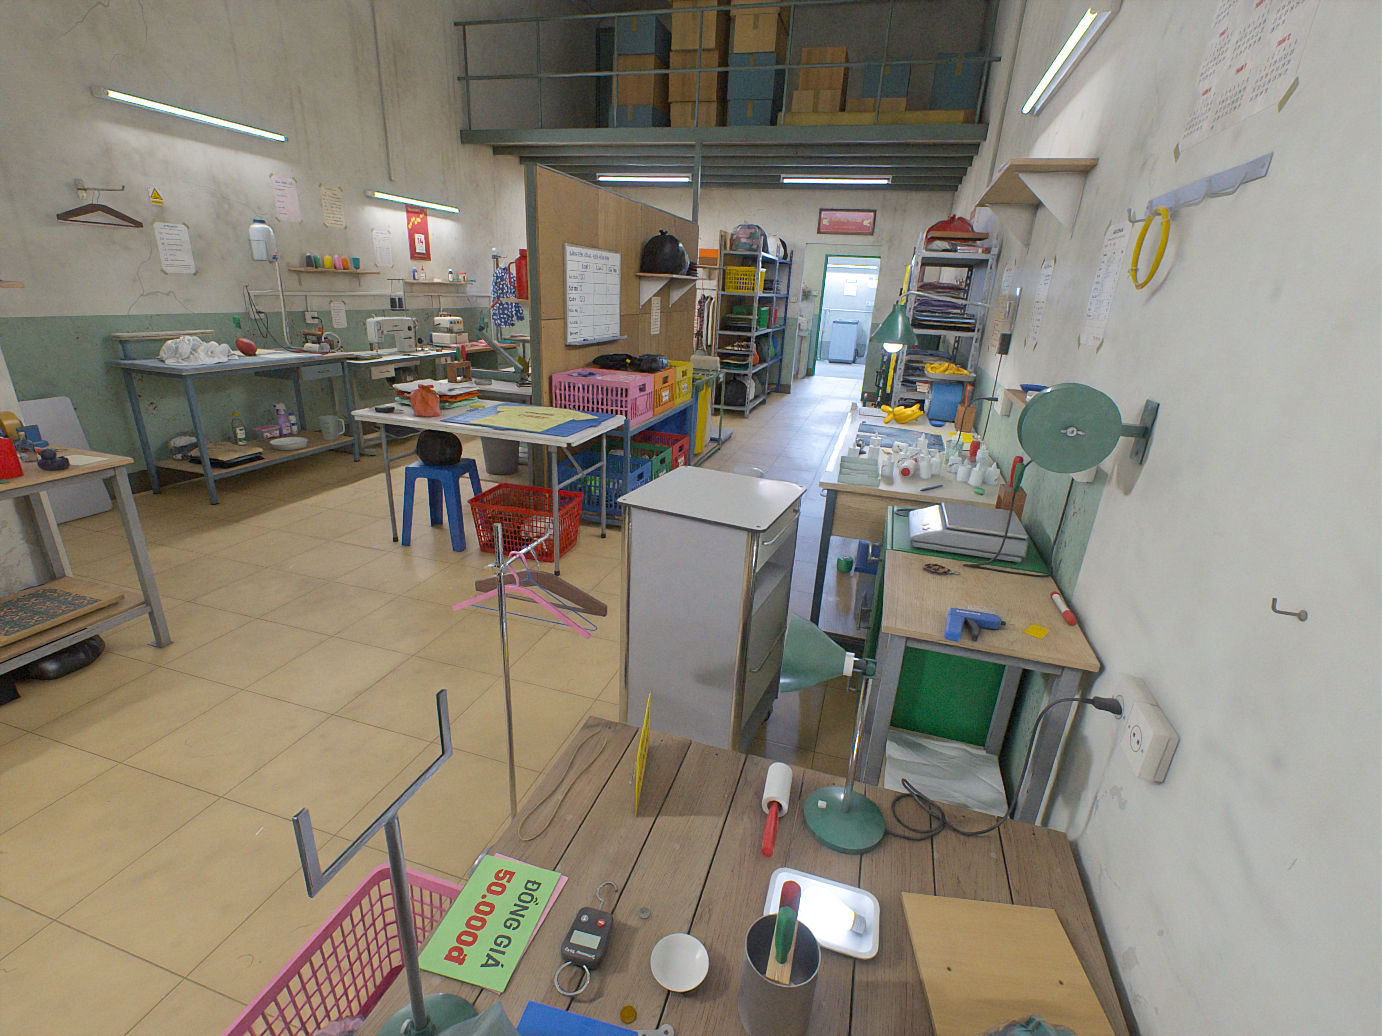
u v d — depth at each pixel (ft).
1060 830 4.497
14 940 4.640
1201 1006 2.669
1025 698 5.808
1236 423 3.082
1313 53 2.923
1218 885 2.681
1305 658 2.382
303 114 15.838
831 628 8.508
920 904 3.603
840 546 11.301
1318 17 2.927
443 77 20.195
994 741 5.955
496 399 13.495
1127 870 3.465
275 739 6.742
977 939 3.423
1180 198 4.105
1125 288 4.876
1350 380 2.372
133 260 12.806
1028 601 4.975
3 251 10.939
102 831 5.556
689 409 16.131
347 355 15.600
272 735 6.797
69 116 11.514
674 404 14.786
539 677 8.038
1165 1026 2.900
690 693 6.147
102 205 11.868
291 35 15.244
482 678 7.955
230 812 5.819
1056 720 4.414
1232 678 2.804
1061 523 5.492
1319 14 2.923
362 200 17.922
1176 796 3.101
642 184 28.816
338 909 4.059
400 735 6.901
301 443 14.959
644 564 5.916
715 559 5.583
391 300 18.797
